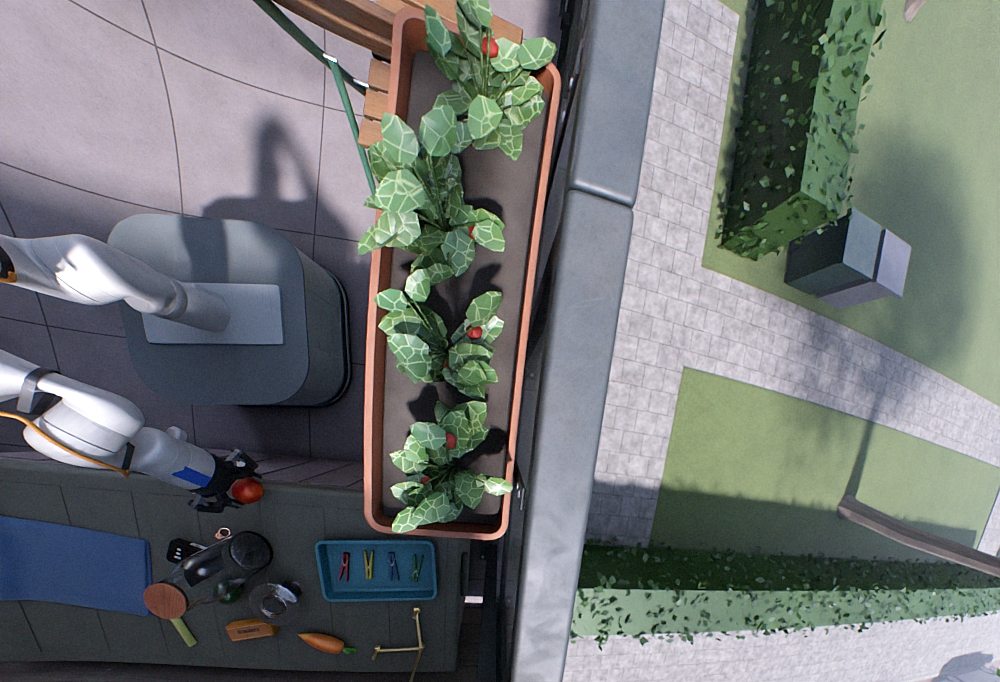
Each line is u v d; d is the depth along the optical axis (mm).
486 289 412
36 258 451
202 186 866
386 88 612
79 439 342
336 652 838
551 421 310
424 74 324
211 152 848
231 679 845
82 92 764
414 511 370
